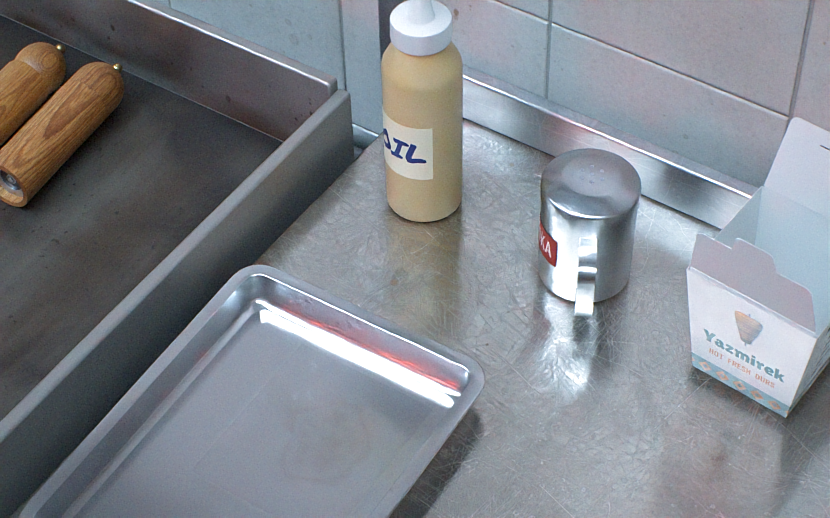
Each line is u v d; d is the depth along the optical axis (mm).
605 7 1177
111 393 1132
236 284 1147
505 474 1069
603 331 1148
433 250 1204
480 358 1135
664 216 1221
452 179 1199
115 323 1101
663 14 1148
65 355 1180
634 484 1060
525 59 1262
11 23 1442
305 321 1155
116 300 1215
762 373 1073
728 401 1103
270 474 1070
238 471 1072
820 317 1124
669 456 1074
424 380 1117
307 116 1283
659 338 1142
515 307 1165
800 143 1059
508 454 1080
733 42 1127
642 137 1243
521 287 1178
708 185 1186
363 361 1131
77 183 1300
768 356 1054
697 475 1063
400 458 1075
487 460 1077
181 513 1051
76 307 1211
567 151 1252
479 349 1140
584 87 1245
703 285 1047
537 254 1199
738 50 1129
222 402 1111
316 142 1236
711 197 1192
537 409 1104
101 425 1068
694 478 1062
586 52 1218
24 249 1253
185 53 1324
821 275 1103
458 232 1216
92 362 1094
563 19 1209
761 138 1171
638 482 1061
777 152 1171
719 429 1087
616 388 1113
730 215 1193
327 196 1245
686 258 1192
